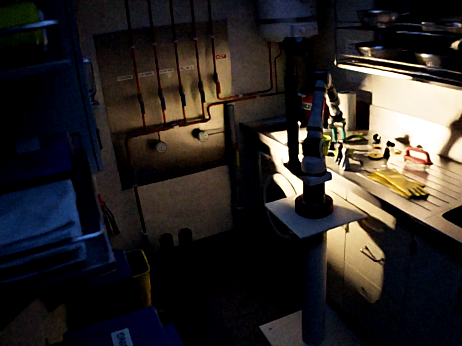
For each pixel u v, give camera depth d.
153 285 2.606
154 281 2.646
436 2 1.766
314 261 1.805
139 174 2.555
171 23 2.335
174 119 2.543
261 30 2.395
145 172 2.569
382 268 1.712
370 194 1.641
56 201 0.564
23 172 0.704
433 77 1.558
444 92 1.868
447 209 1.472
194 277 2.620
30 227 0.504
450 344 1.409
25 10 0.403
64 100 0.955
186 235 2.487
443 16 1.753
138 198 2.544
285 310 2.312
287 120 1.669
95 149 1.034
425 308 1.506
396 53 1.841
